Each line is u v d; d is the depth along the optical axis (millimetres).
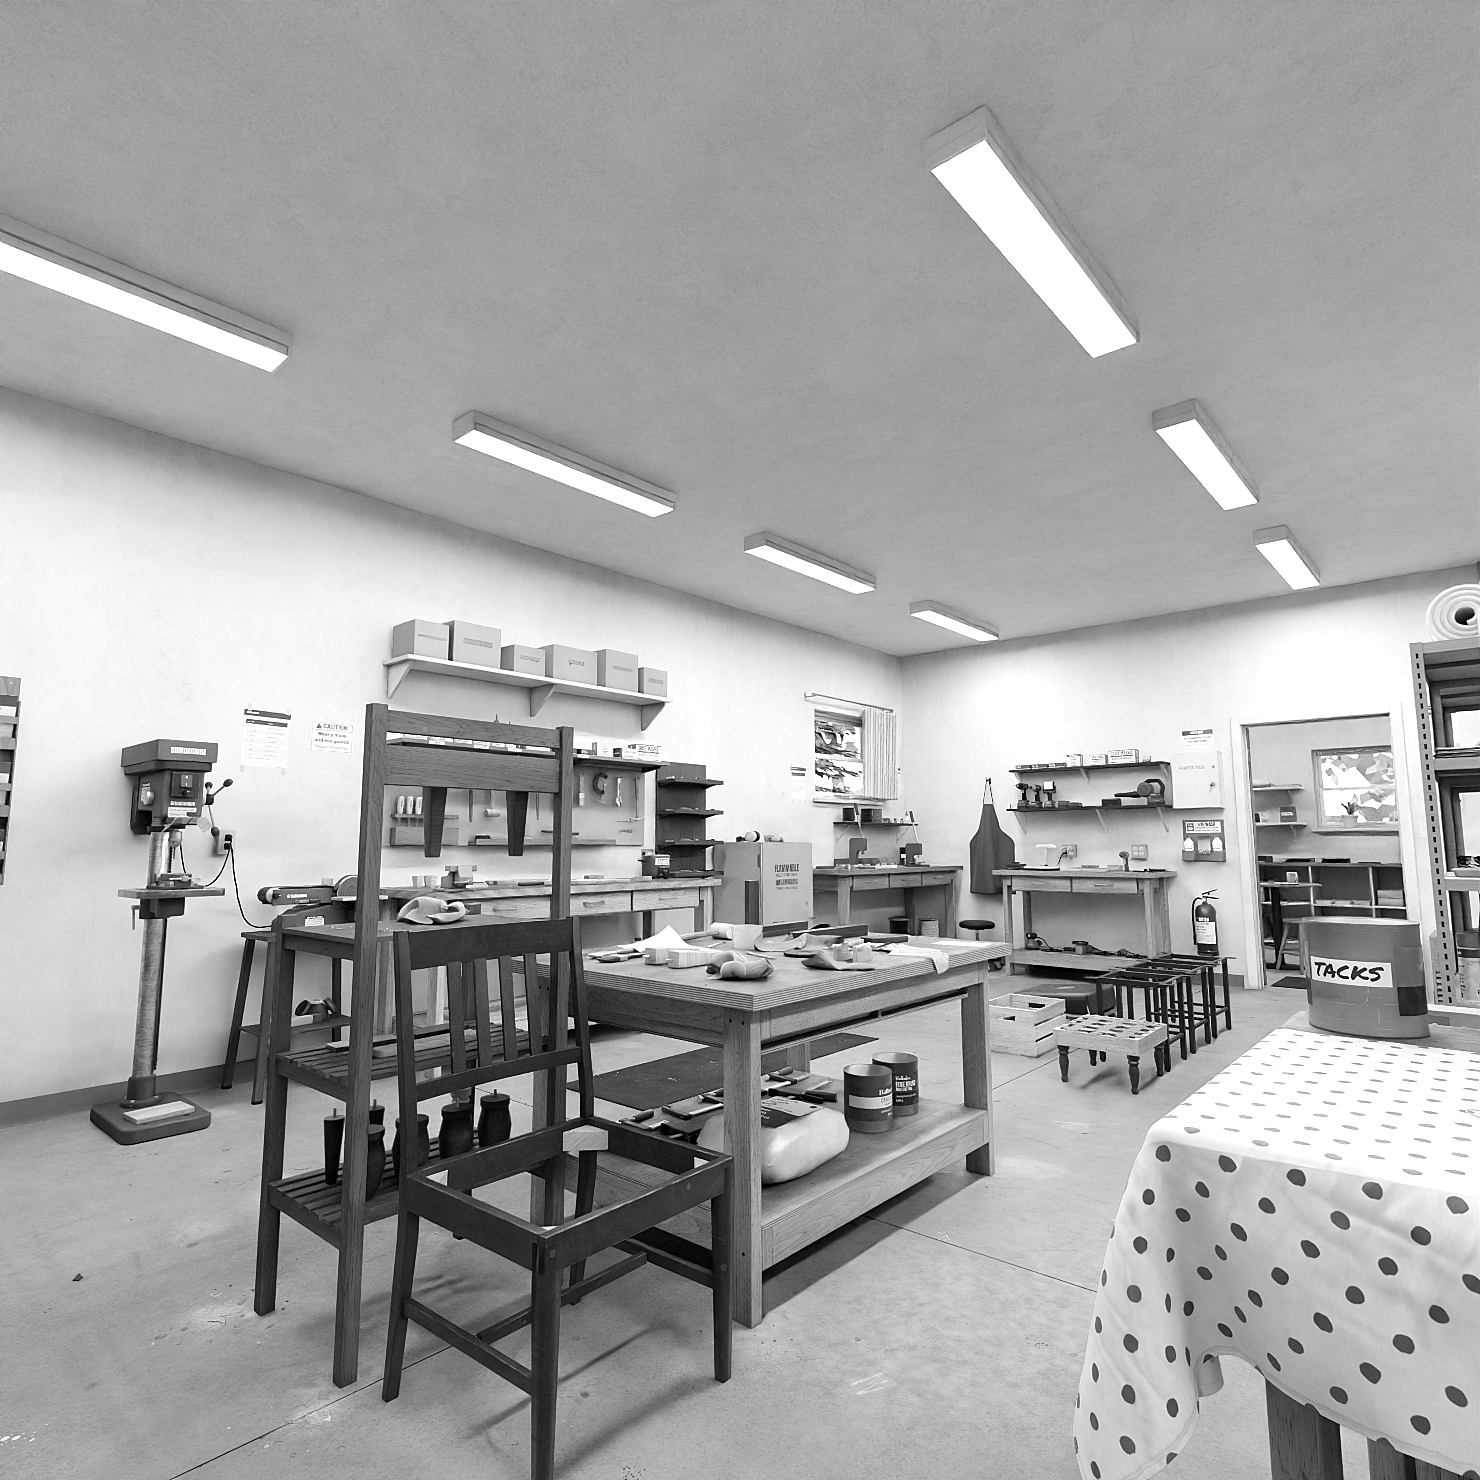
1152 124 2319
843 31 2051
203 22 2025
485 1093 3901
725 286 2987
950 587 6500
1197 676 7072
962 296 3045
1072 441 4145
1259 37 2069
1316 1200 662
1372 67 2150
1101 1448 707
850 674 8214
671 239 2755
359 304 3082
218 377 3560
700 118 2296
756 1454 1588
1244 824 6746
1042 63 2137
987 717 8249
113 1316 2060
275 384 3615
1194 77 2177
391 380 3586
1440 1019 2075
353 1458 1581
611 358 3428
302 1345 1938
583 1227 1546
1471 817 5873
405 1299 1750
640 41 2075
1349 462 4382
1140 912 7201
